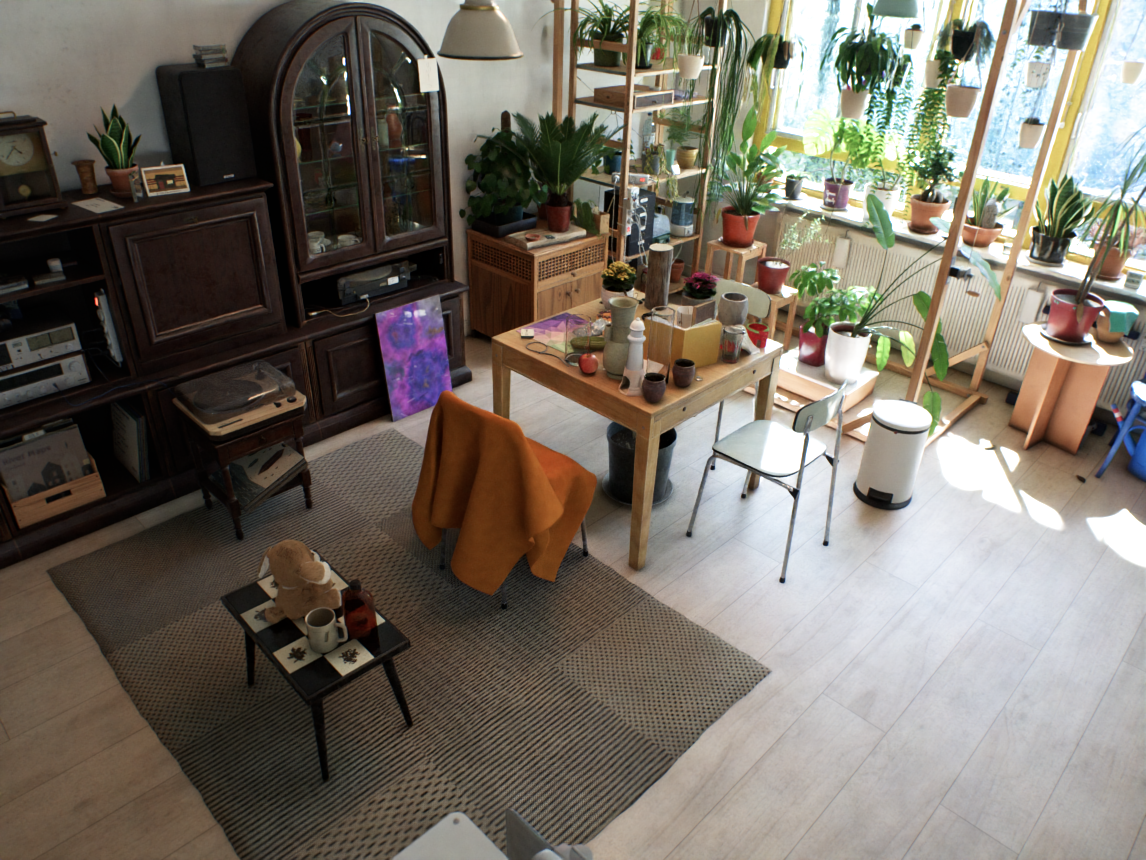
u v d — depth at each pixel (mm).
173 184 3359
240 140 3494
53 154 3090
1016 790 2531
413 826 2370
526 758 2585
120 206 3182
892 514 3787
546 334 3575
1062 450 4330
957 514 3801
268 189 3689
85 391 3330
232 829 2337
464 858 1394
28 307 3422
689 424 4443
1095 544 3631
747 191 4989
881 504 3832
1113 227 3785
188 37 3490
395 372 4285
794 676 2921
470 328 5337
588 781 2520
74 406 3247
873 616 3198
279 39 3453
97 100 3334
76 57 3220
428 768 2541
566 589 3273
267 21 3598
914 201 4779
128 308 3318
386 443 4170
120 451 3717
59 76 3203
